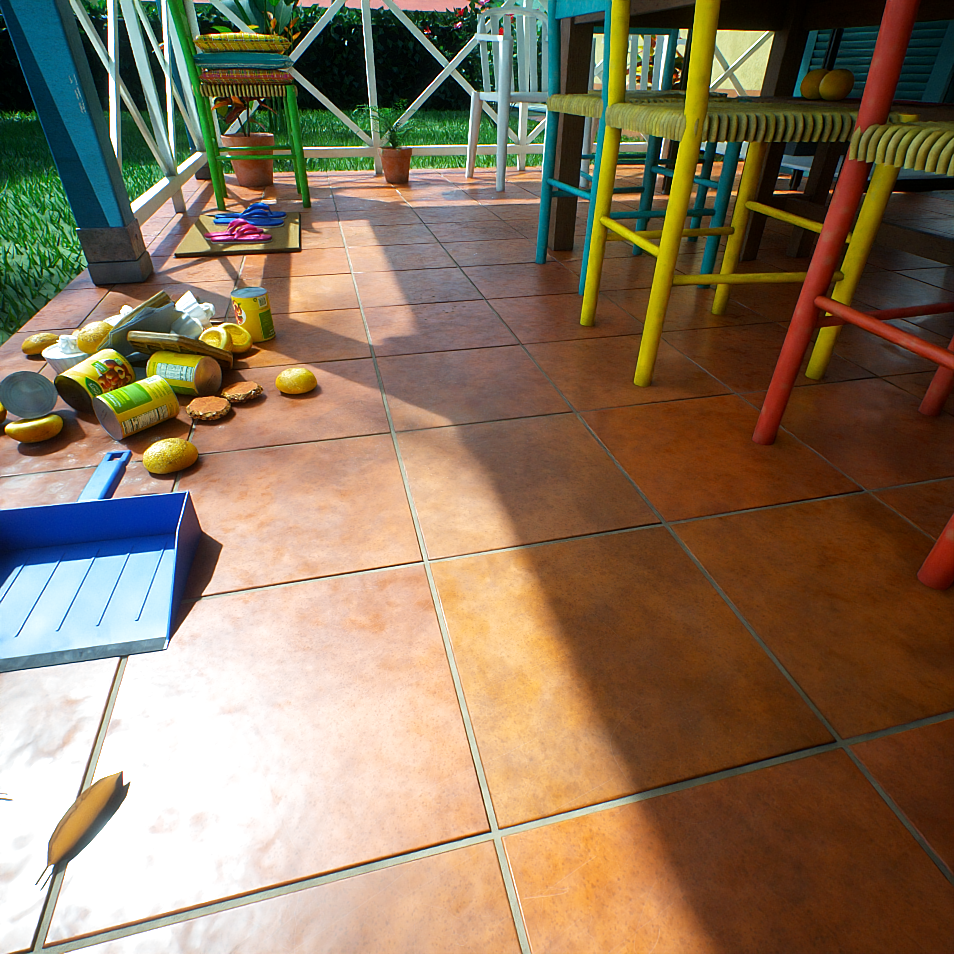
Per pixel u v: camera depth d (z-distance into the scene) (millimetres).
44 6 1341
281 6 5624
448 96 10537
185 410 1061
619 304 1571
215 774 513
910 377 1204
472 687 588
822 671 608
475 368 1223
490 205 2731
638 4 1363
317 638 637
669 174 1764
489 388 1146
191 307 1290
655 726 555
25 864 454
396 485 875
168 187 2295
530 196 2936
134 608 667
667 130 965
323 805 492
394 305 1551
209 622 655
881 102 709
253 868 453
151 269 1769
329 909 431
